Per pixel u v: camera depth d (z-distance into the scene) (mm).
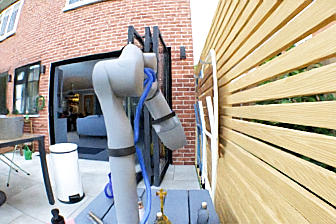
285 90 283
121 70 216
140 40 2027
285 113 287
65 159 1297
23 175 1651
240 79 560
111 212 521
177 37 2540
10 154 2425
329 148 160
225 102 783
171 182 1933
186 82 2547
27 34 2877
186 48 2532
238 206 525
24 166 1973
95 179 1921
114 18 2637
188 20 2513
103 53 2709
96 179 1925
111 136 232
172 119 500
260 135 406
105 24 2656
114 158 232
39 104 2847
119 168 232
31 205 1067
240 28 504
